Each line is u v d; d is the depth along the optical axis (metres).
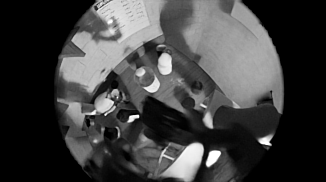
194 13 0.342
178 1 0.180
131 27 0.257
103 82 0.407
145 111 0.073
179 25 0.460
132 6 0.115
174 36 0.571
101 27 0.111
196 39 0.819
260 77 0.257
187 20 0.423
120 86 0.472
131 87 0.458
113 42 0.263
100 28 0.111
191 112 0.058
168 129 0.057
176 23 0.420
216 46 0.709
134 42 0.386
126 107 0.424
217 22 0.372
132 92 0.447
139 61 0.513
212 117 0.398
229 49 0.547
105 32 0.161
